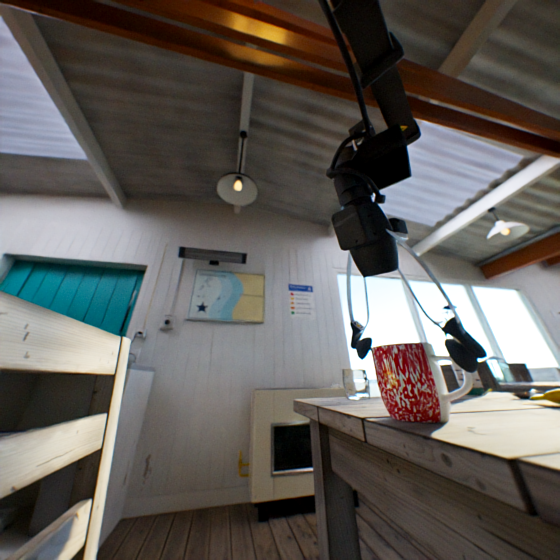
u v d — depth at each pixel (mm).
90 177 2250
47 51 1375
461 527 214
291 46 949
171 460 1606
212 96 1784
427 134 1889
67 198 2382
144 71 1569
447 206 2550
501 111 1212
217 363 1969
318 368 2151
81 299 2085
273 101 1808
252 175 2470
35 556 234
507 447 166
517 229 2138
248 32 912
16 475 218
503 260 3131
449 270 3235
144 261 2251
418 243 3104
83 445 314
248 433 1784
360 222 265
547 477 125
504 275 3473
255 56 1053
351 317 351
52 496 1134
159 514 1464
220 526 1332
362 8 202
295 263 2667
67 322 294
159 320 2025
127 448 1423
